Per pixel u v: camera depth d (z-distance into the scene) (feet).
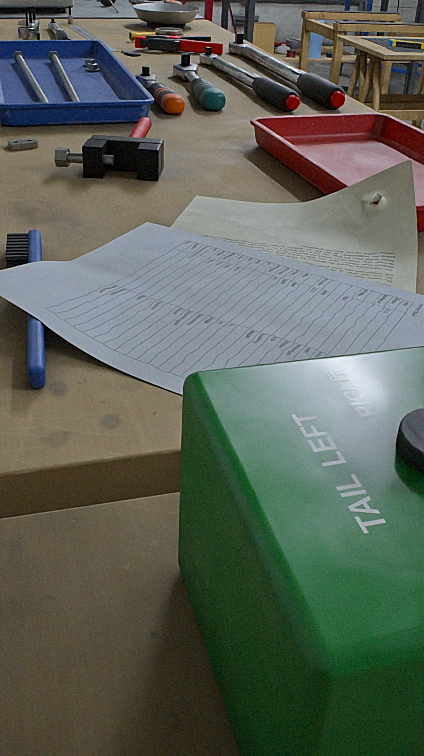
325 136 2.946
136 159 2.489
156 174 2.432
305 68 15.408
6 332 1.578
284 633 0.602
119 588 1.013
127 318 1.636
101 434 1.298
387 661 0.563
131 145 2.465
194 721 0.852
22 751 0.810
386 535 0.661
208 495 0.809
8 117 2.893
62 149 2.435
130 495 1.300
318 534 0.659
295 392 0.847
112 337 1.559
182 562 1.000
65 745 0.819
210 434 0.788
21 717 0.845
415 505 0.696
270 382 0.862
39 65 3.963
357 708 0.585
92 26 5.296
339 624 0.577
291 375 0.877
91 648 0.929
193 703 0.871
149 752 0.817
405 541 0.656
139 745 0.824
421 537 0.661
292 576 0.618
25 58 4.119
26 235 1.916
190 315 1.668
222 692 0.851
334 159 2.720
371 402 0.837
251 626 0.697
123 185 2.400
